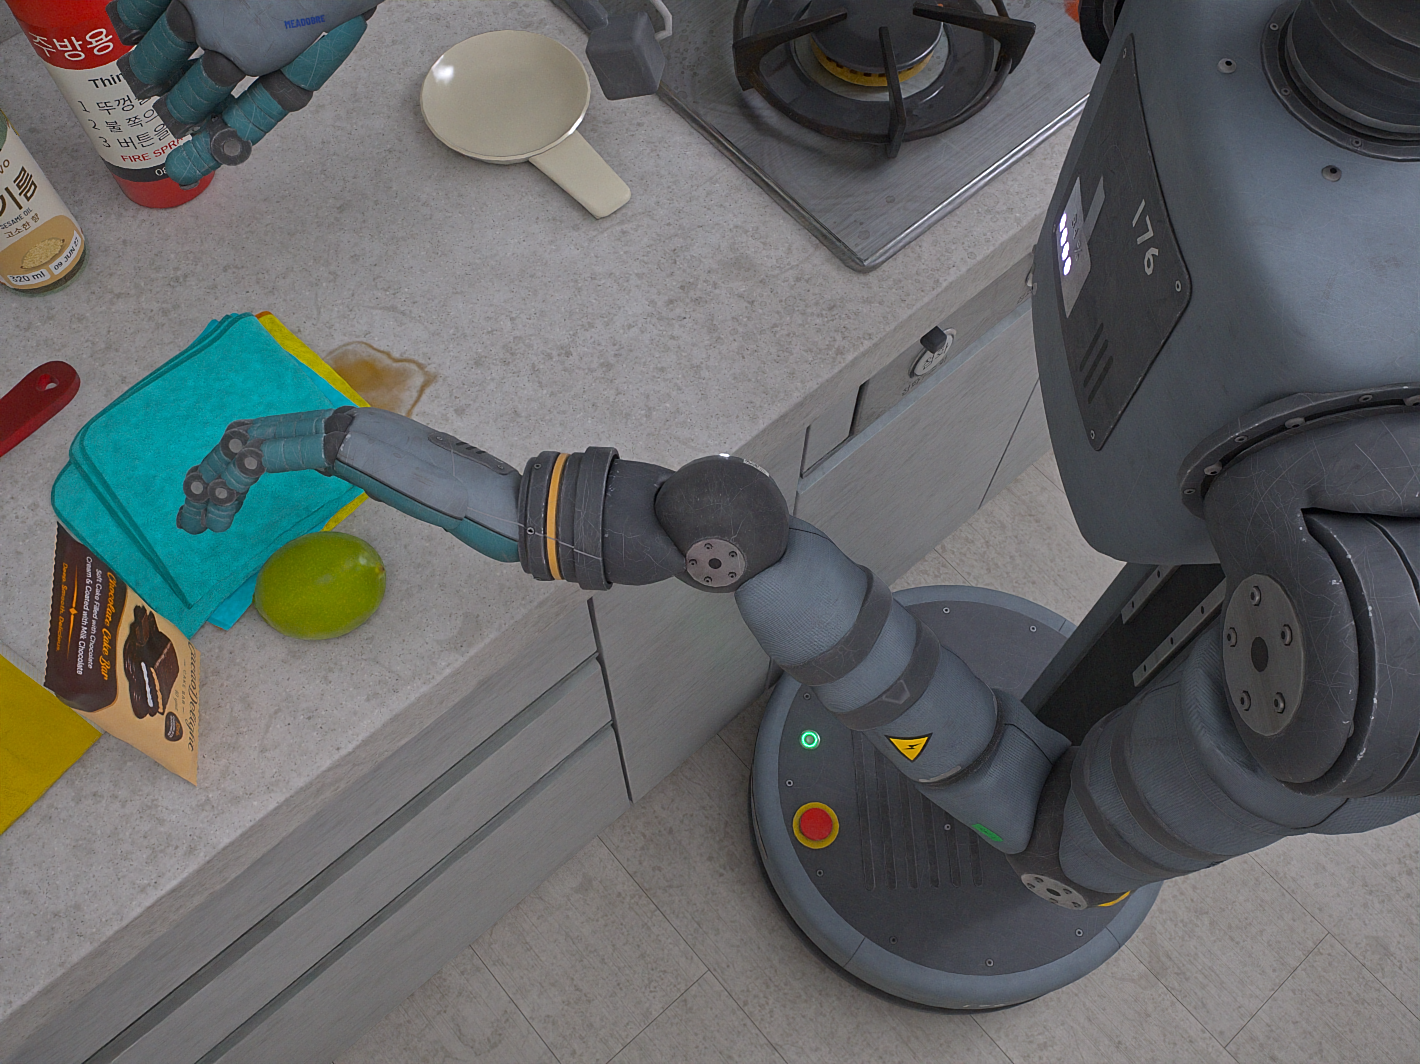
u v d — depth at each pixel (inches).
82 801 27.49
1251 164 16.63
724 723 57.21
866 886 51.45
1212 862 21.84
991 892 51.44
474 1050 56.89
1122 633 40.11
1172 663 35.97
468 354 32.18
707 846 60.66
